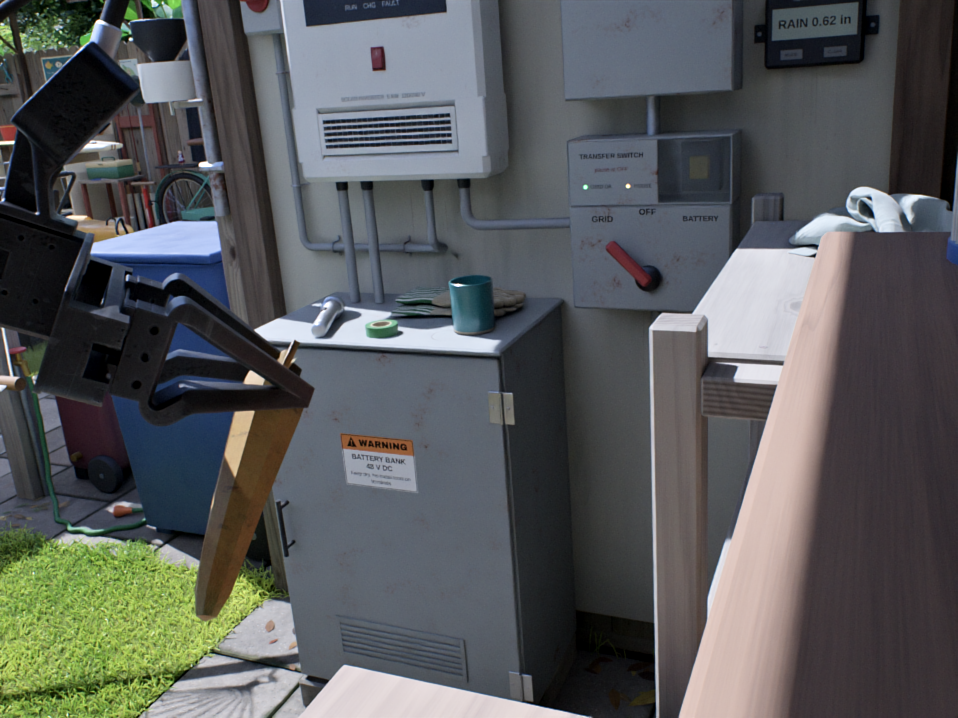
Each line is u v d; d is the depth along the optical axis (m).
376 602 1.876
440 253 1.965
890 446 0.234
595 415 1.941
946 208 0.868
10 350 3.058
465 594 1.780
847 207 0.936
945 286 0.377
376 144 1.790
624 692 2.012
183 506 2.775
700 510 0.667
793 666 0.154
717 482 1.880
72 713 2.083
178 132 8.188
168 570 2.674
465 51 1.651
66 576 2.672
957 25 1.502
